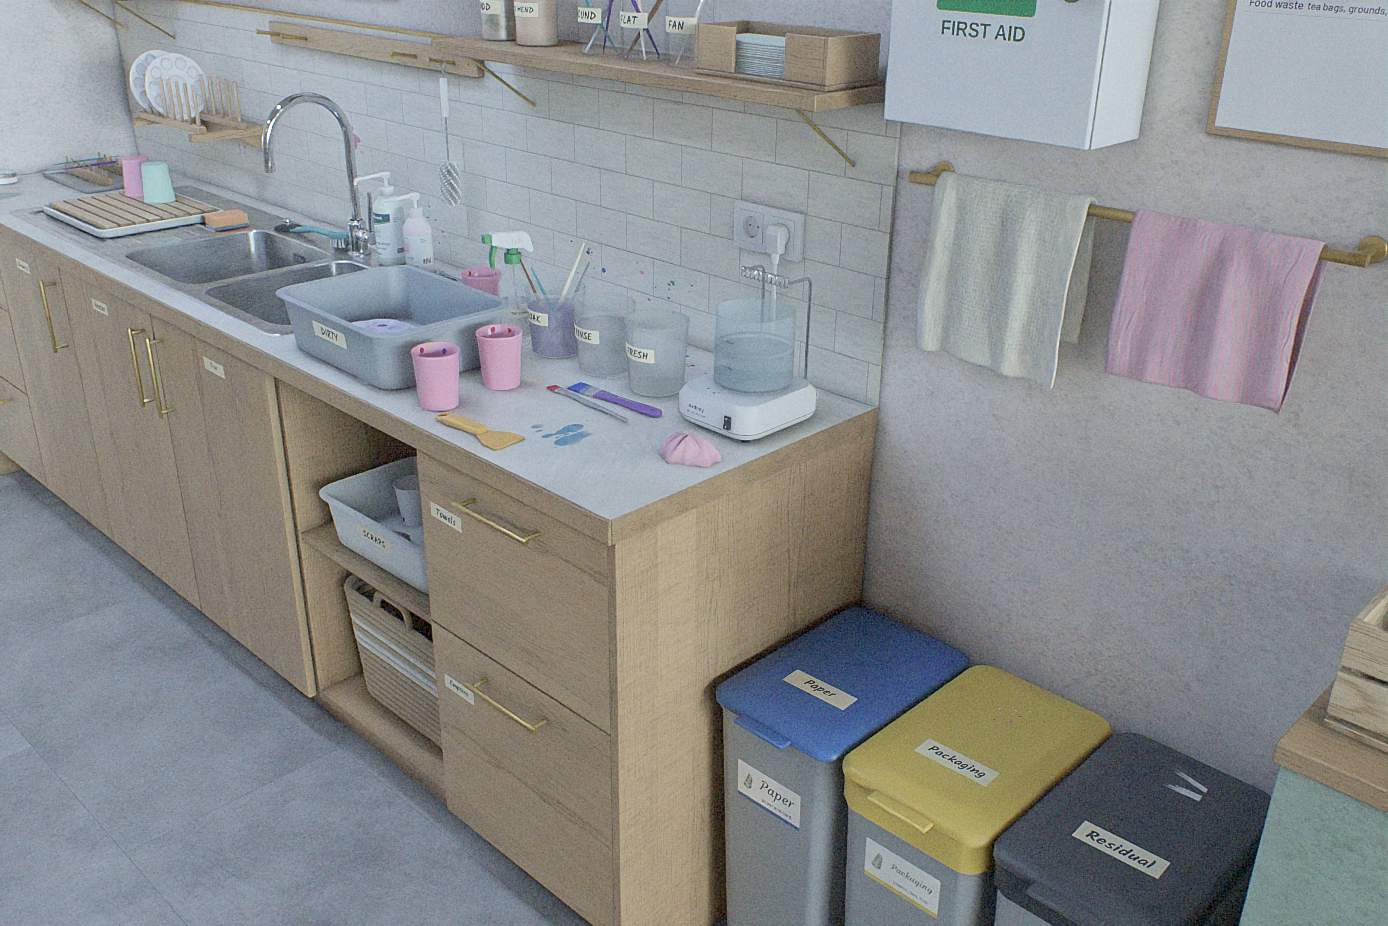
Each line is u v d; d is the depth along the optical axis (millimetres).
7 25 3581
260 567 2675
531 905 2293
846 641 2114
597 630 1849
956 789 1767
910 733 1884
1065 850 1657
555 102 2480
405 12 2757
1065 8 1555
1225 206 1630
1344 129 1492
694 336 2394
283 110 2711
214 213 3183
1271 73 1531
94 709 2816
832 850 1952
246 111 3371
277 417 2435
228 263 3129
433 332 2163
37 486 3853
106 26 3771
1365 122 1474
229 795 2557
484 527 1988
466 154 2735
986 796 1755
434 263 2907
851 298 2098
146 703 2840
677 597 1894
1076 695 2021
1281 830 1333
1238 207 1618
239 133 3259
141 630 3118
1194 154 1638
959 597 2133
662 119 2287
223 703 2845
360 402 2124
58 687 2891
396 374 2147
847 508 2162
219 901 2290
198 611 3204
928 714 1929
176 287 2688
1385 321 1534
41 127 3726
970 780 1786
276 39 3116
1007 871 1657
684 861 2126
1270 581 1734
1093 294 1797
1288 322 1534
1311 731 1314
